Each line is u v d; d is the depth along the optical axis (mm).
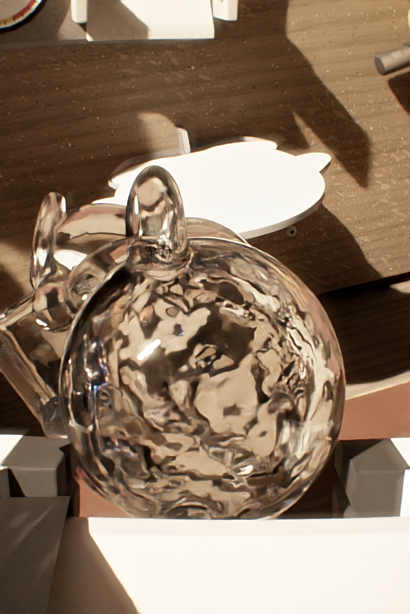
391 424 330
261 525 70
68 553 62
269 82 367
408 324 412
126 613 53
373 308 434
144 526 69
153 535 66
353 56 370
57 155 358
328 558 62
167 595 56
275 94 371
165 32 309
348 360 389
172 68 351
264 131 380
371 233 429
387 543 64
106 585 57
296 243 419
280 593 56
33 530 61
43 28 305
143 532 67
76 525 69
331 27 359
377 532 66
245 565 61
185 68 353
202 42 348
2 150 350
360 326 418
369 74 377
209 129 372
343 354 395
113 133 360
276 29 353
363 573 59
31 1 293
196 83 358
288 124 381
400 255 442
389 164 408
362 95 383
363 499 105
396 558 61
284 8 348
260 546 64
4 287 387
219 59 354
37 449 112
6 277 384
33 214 371
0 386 414
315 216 413
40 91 340
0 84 333
